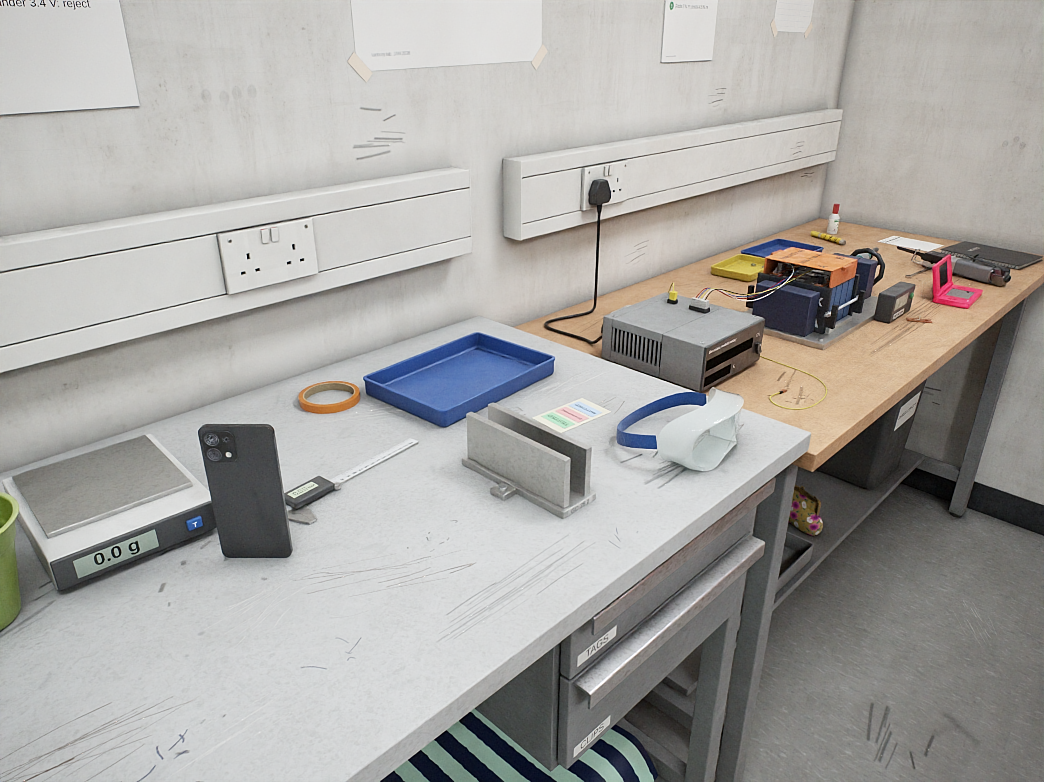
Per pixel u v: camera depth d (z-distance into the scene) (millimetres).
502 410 994
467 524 895
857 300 1616
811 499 2062
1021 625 2022
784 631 2002
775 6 1996
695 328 1358
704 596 1006
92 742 622
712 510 932
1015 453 2365
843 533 2087
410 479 983
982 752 1668
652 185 1763
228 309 1113
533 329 1611
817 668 1886
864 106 2367
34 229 951
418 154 1330
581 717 913
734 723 1471
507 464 957
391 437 1084
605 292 1840
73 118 945
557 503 911
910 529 2408
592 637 873
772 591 1339
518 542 863
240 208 1081
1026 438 2330
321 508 924
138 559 835
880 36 2277
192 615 756
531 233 1522
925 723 1738
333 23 1148
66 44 914
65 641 724
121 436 1086
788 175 2327
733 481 980
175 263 1039
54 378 1019
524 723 947
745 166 2034
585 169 1567
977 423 2331
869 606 2088
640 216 1849
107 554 795
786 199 2365
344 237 1216
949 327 1623
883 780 1606
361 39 1188
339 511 918
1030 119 2082
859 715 1758
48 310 945
